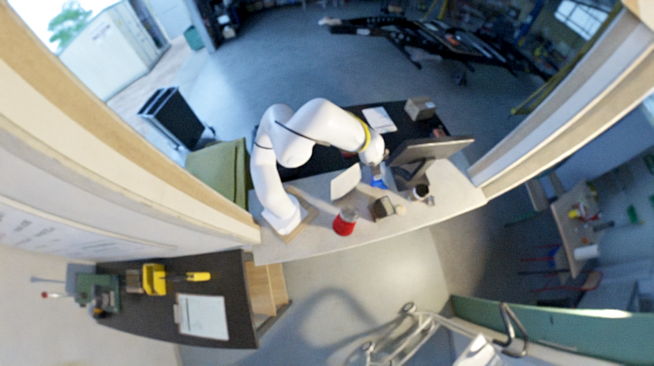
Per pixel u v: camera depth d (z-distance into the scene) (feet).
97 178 0.426
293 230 2.354
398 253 5.150
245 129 7.503
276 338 4.288
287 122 1.171
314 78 8.739
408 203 2.440
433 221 2.307
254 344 2.016
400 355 3.844
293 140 1.066
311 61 9.552
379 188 2.557
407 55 7.530
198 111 8.453
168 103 4.907
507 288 4.149
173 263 2.523
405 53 7.614
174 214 0.902
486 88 8.489
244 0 15.994
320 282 4.960
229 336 2.056
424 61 9.488
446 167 2.637
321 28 12.041
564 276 2.691
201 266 2.509
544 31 12.345
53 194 0.368
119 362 1.821
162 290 2.255
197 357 3.873
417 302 4.483
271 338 4.287
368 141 1.336
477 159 6.324
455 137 1.649
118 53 9.135
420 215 2.358
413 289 4.661
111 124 0.499
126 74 11.429
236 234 1.698
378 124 3.367
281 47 10.753
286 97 8.194
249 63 10.099
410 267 4.943
